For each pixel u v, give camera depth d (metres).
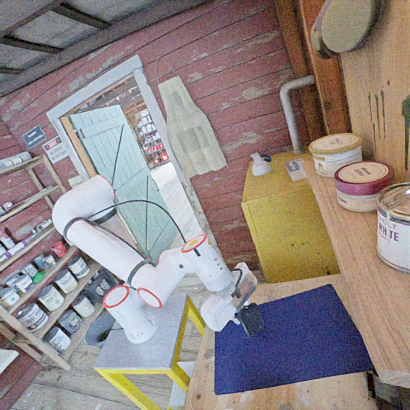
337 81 0.756
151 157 9.306
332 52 0.399
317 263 1.148
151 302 0.562
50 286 1.945
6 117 2.005
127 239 0.841
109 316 1.957
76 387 1.609
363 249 0.255
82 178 2.112
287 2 1.101
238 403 0.505
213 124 1.594
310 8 0.672
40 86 1.752
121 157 2.554
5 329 1.696
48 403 1.582
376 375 0.408
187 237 3.213
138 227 2.610
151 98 1.586
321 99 0.804
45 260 1.914
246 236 1.992
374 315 0.183
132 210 2.577
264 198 1.045
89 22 1.227
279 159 1.420
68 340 1.930
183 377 0.749
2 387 1.659
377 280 0.211
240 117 1.525
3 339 1.703
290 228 1.087
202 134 1.573
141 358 0.757
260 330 0.670
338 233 0.299
